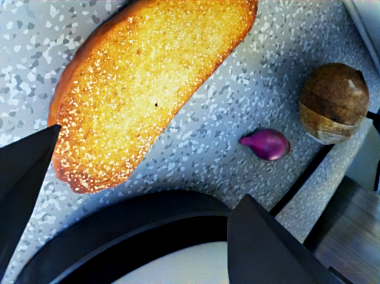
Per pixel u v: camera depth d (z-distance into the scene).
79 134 0.114
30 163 0.050
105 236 0.135
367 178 0.603
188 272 0.135
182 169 0.172
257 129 0.195
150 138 0.134
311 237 0.377
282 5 0.161
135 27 0.108
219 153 0.184
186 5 0.116
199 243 0.154
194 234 0.160
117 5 0.112
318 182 0.289
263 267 0.072
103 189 0.147
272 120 0.200
